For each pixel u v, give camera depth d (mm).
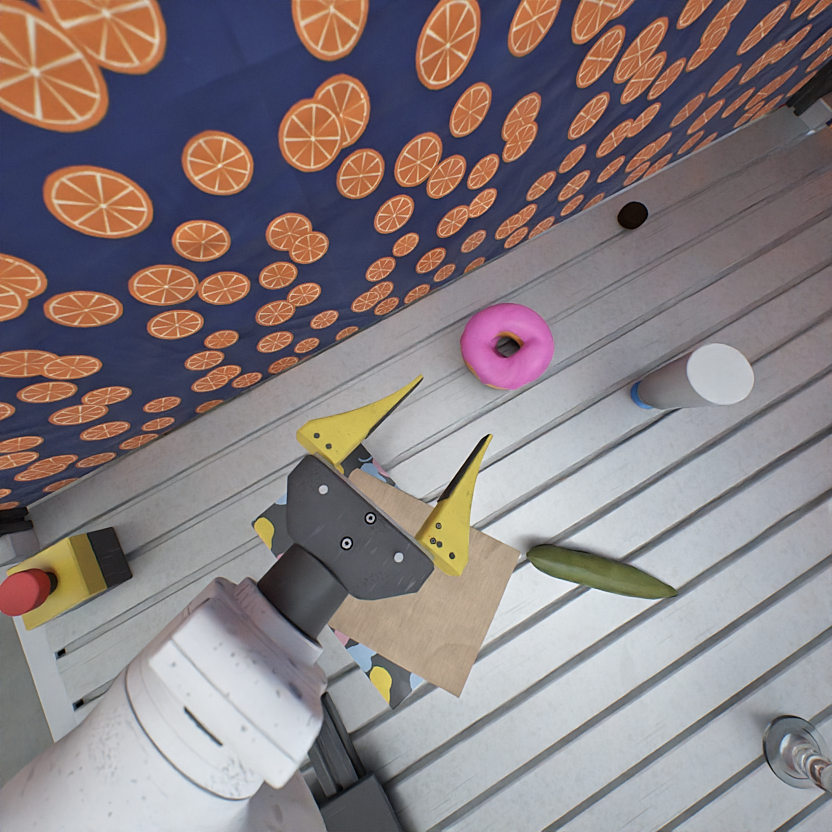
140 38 118
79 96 123
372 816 310
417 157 229
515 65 205
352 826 308
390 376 422
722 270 457
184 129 148
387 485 395
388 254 315
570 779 344
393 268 342
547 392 417
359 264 306
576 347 427
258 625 161
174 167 159
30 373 224
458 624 369
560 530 388
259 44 136
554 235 455
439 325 433
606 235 455
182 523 393
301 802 180
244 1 123
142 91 130
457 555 225
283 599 175
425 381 420
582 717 354
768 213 459
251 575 381
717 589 375
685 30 253
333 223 244
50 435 297
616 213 461
